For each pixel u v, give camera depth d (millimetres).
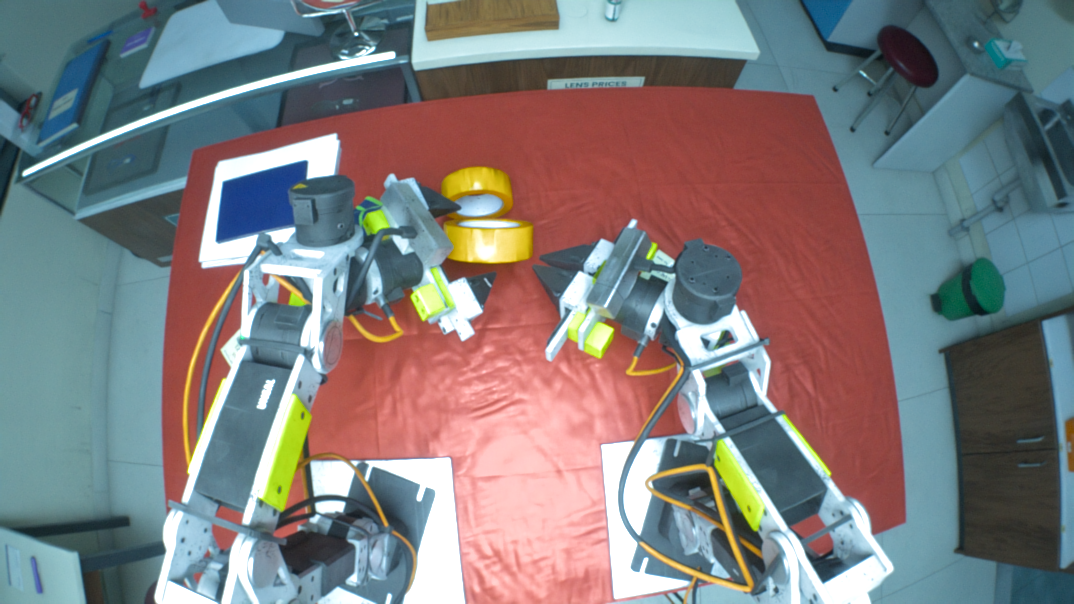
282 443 316
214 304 786
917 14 1619
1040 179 961
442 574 656
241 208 799
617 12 851
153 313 1691
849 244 804
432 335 768
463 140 859
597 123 866
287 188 806
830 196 829
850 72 1986
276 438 315
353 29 850
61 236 1371
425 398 743
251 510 280
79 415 1407
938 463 1489
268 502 296
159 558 1424
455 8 861
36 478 1095
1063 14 823
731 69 944
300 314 359
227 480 292
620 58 915
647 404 737
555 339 511
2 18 859
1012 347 1163
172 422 729
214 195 821
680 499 508
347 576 444
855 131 1885
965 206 1649
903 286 1688
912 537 1416
